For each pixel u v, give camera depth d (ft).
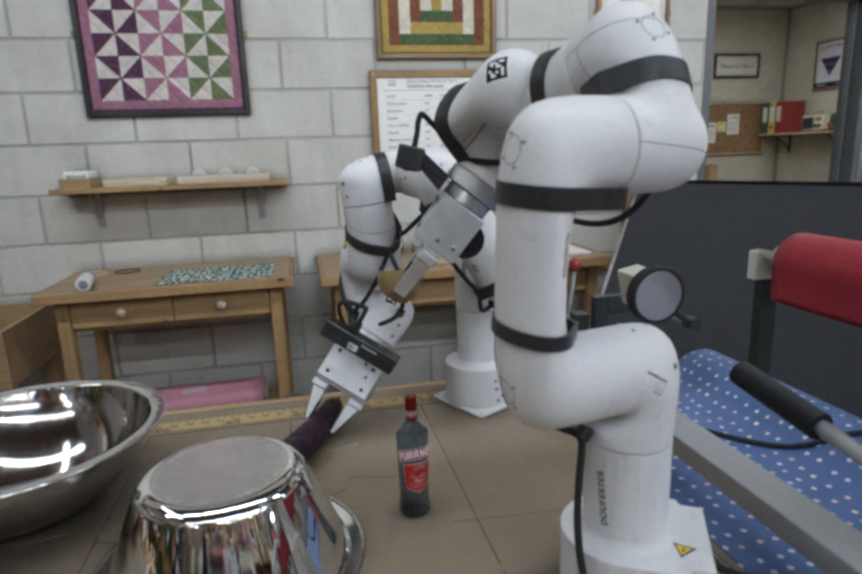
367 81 8.723
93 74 7.949
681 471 2.745
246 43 8.287
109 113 8.064
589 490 1.896
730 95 21.218
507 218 1.536
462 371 3.421
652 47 1.572
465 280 3.062
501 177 1.556
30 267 8.317
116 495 2.715
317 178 8.866
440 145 9.098
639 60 1.563
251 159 8.620
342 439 3.172
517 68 1.933
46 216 8.223
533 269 1.497
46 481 2.150
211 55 8.193
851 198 5.809
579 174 1.444
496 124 2.048
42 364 7.898
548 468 2.814
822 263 3.522
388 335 3.227
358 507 2.557
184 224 8.616
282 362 7.840
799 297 3.693
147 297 7.165
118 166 8.279
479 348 3.431
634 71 1.564
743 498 2.171
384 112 8.824
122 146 8.237
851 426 2.801
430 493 2.643
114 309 7.288
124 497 2.696
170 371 9.023
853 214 5.750
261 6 8.229
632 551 1.827
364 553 2.261
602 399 1.649
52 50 7.829
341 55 8.576
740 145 21.658
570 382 1.591
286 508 2.031
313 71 8.543
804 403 1.906
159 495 2.013
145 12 7.923
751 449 2.913
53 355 8.255
